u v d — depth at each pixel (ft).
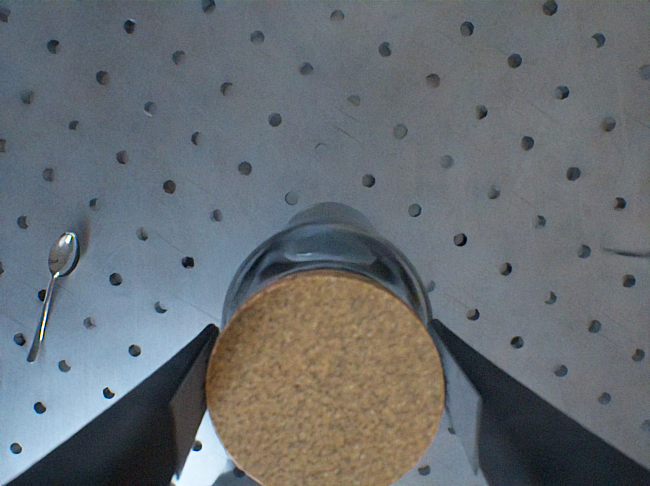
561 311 1.431
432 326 0.550
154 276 1.455
